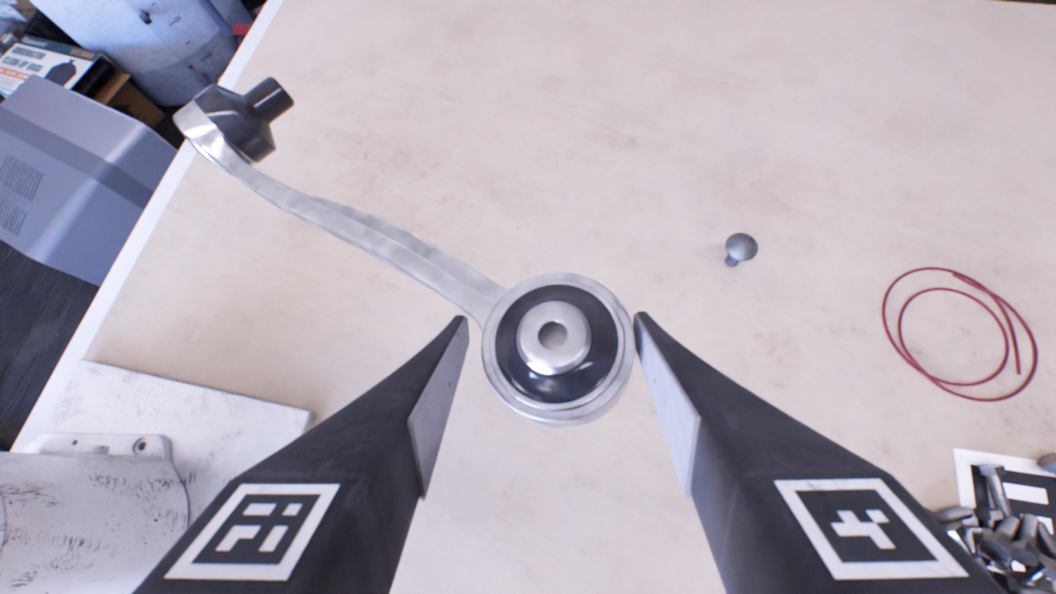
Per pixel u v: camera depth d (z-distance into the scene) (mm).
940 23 578
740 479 75
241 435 452
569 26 634
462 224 532
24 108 1288
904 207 489
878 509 65
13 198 1225
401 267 172
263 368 489
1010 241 465
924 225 480
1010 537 349
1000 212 477
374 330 494
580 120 572
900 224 483
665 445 424
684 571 386
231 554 61
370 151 585
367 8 688
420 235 532
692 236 500
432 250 178
